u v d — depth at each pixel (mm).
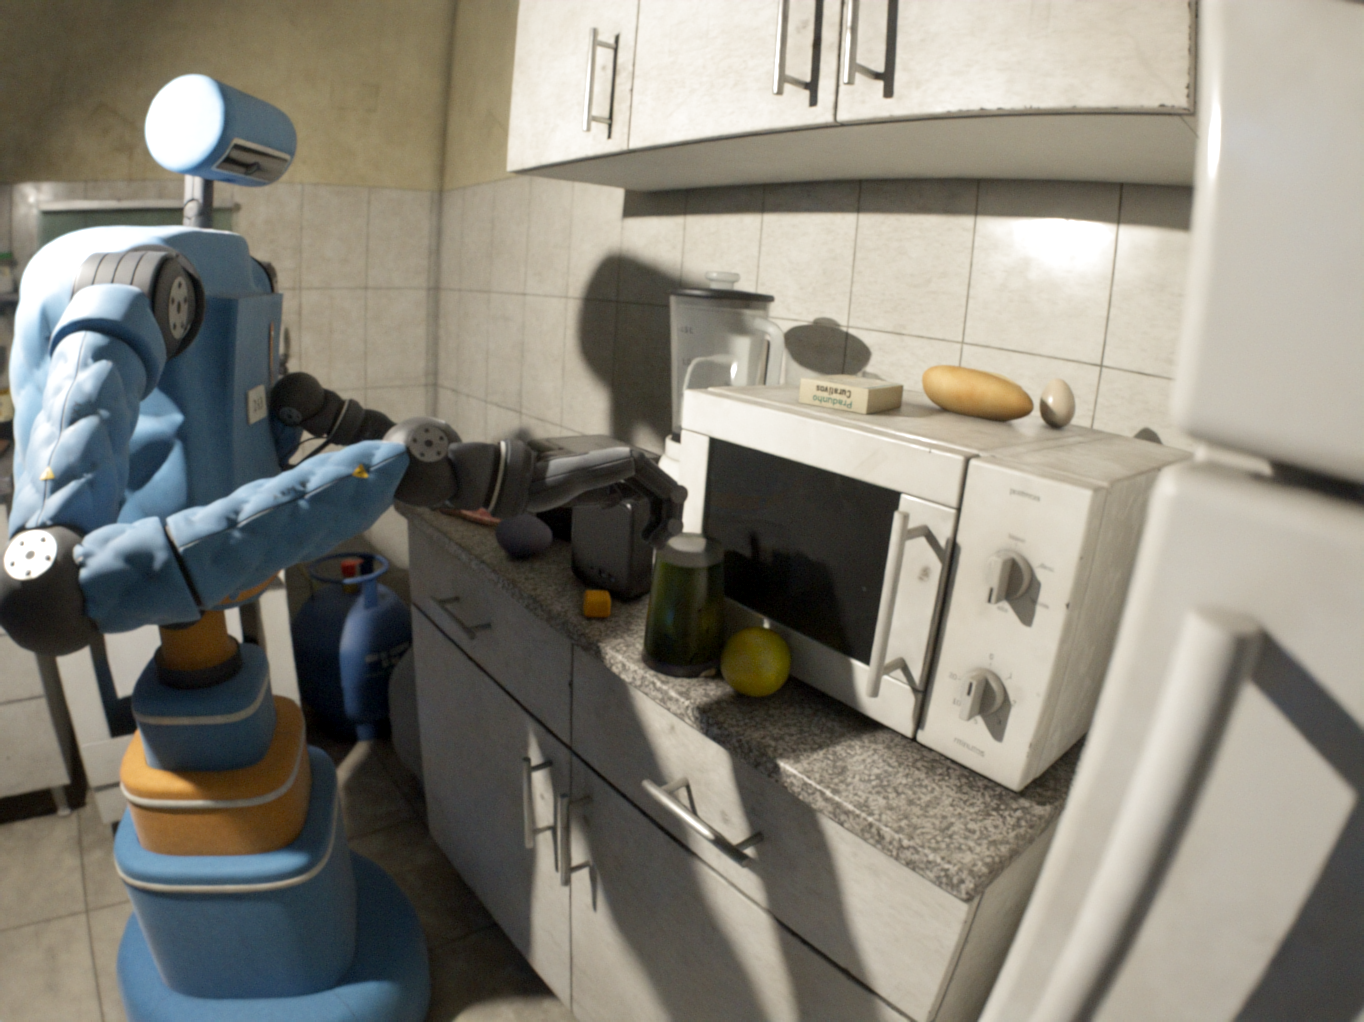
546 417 1845
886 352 1091
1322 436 190
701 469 818
